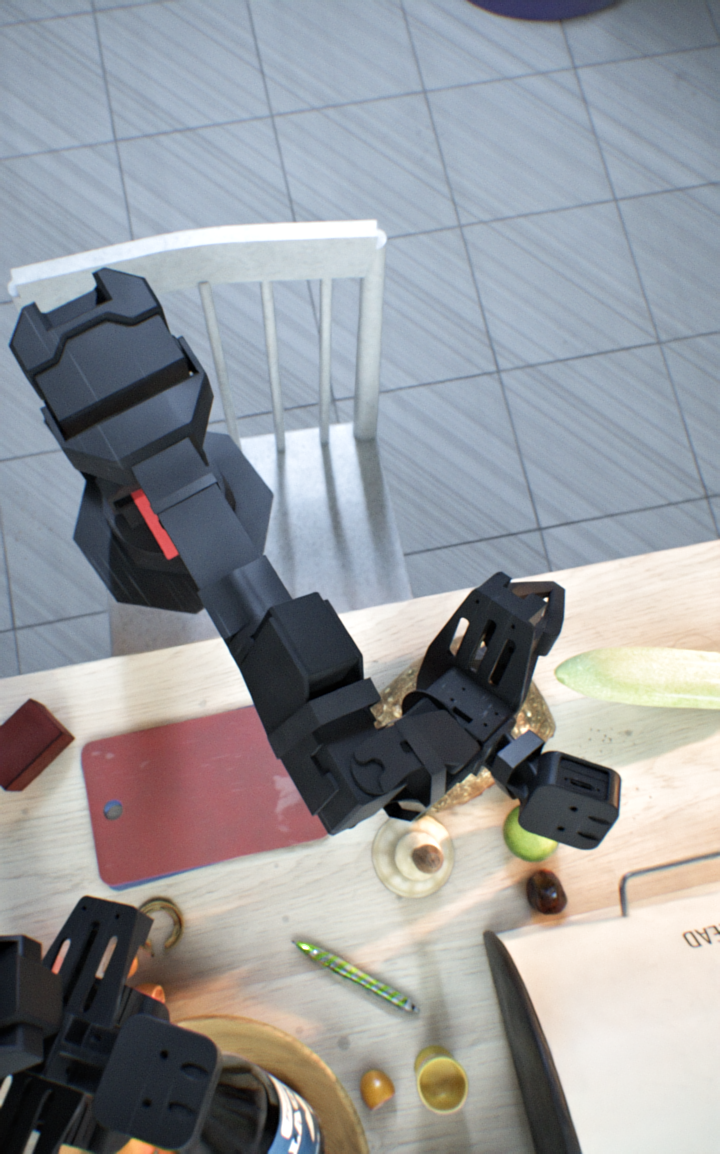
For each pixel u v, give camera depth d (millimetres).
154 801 966
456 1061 866
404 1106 911
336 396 1884
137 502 903
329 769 499
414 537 1818
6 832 964
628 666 927
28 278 959
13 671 1744
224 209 1979
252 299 1931
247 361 1899
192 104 2039
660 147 2033
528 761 531
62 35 2076
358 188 1997
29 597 1778
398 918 951
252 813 965
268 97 2048
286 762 528
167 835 958
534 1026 797
